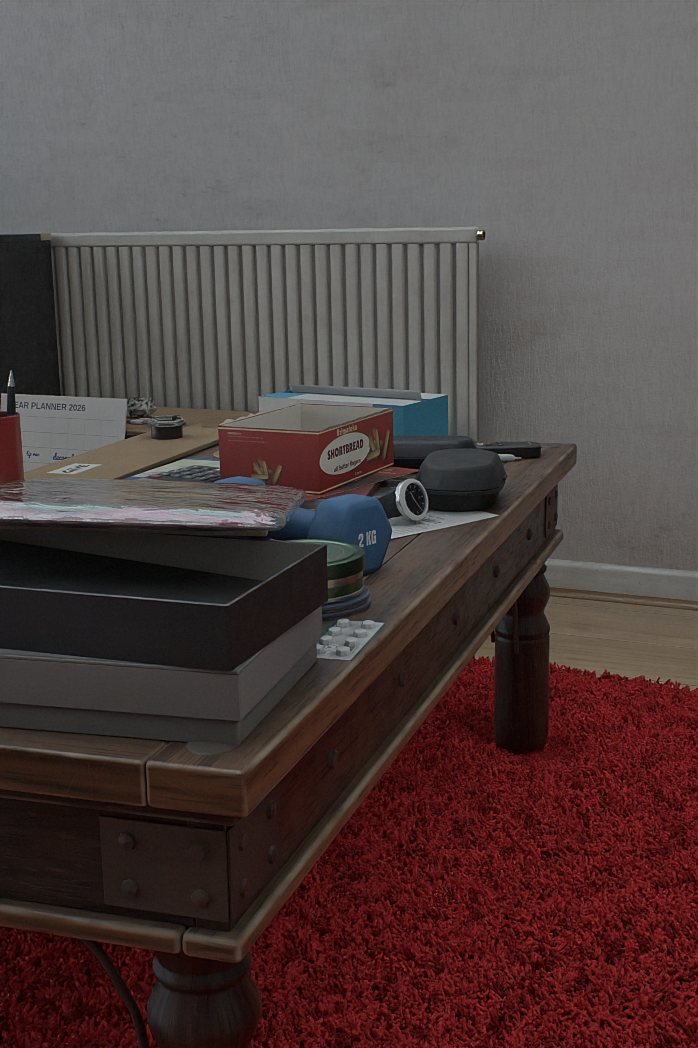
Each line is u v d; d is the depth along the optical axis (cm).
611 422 267.6
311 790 99.7
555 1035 124.8
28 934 144.3
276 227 289.0
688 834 163.1
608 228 260.1
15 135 311.5
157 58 292.5
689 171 251.9
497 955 138.8
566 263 264.9
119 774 83.5
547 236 265.3
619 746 191.6
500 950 140.2
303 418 170.0
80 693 86.3
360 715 110.1
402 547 134.7
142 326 297.3
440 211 273.3
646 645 245.2
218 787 81.5
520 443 182.3
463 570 130.8
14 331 291.6
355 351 277.4
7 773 86.0
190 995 89.5
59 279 303.8
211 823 83.8
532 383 272.7
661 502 266.7
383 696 116.0
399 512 142.7
